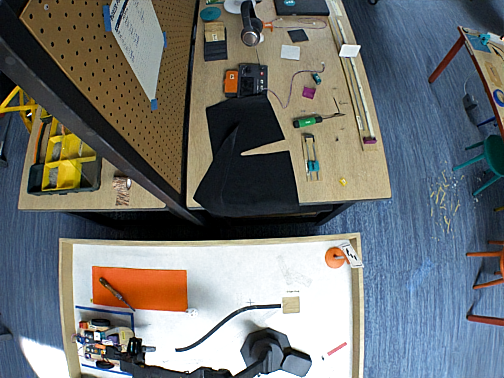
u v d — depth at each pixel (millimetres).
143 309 1138
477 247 1653
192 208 879
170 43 749
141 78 541
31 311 1593
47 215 1790
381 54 2093
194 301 1150
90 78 345
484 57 1332
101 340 1023
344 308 1126
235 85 944
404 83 2015
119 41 421
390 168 1828
